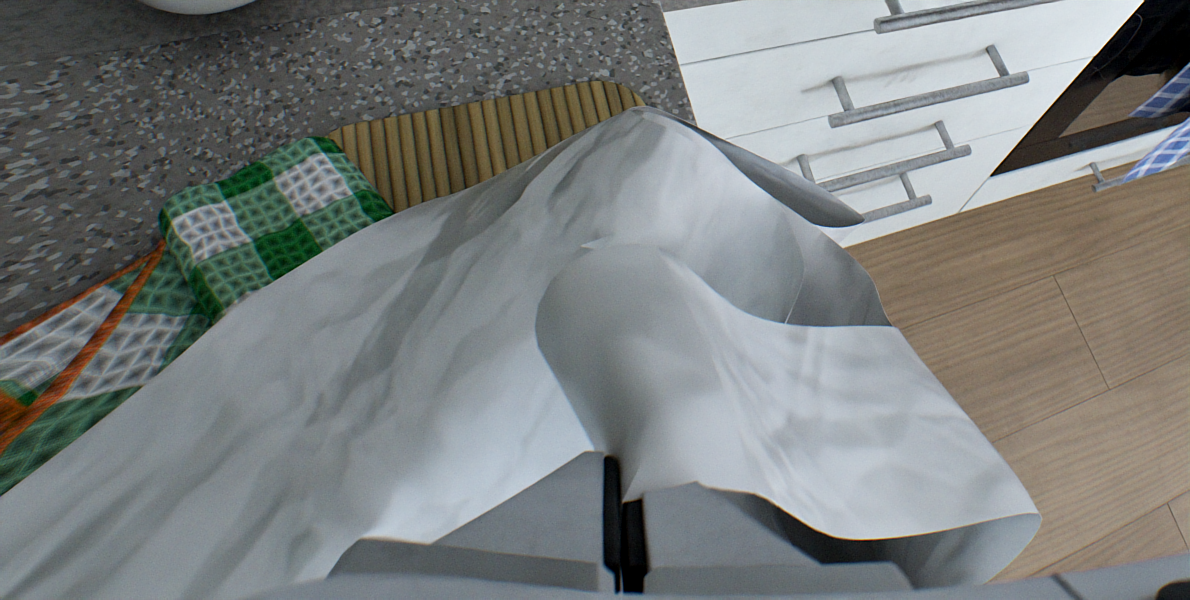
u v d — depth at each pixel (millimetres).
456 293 254
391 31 374
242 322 243
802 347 189
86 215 288
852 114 703
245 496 211
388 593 54
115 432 223
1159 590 63
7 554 214
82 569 209
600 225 251
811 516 144
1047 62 883
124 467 219
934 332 1294
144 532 210
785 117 753
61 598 208
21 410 246
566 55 390
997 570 190
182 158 310
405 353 242
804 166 831
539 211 264
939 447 189
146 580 206
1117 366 1339
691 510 99
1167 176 1590
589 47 396
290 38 357
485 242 267
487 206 284
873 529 161
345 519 204
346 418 225
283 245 276
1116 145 1271
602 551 84
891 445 182
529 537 84
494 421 227
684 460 109
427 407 227
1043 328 1345
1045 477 1206
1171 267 1474
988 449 196
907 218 1174
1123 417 1290
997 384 1272
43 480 221
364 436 221
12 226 283
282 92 342
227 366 232
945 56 774
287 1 367
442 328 245
